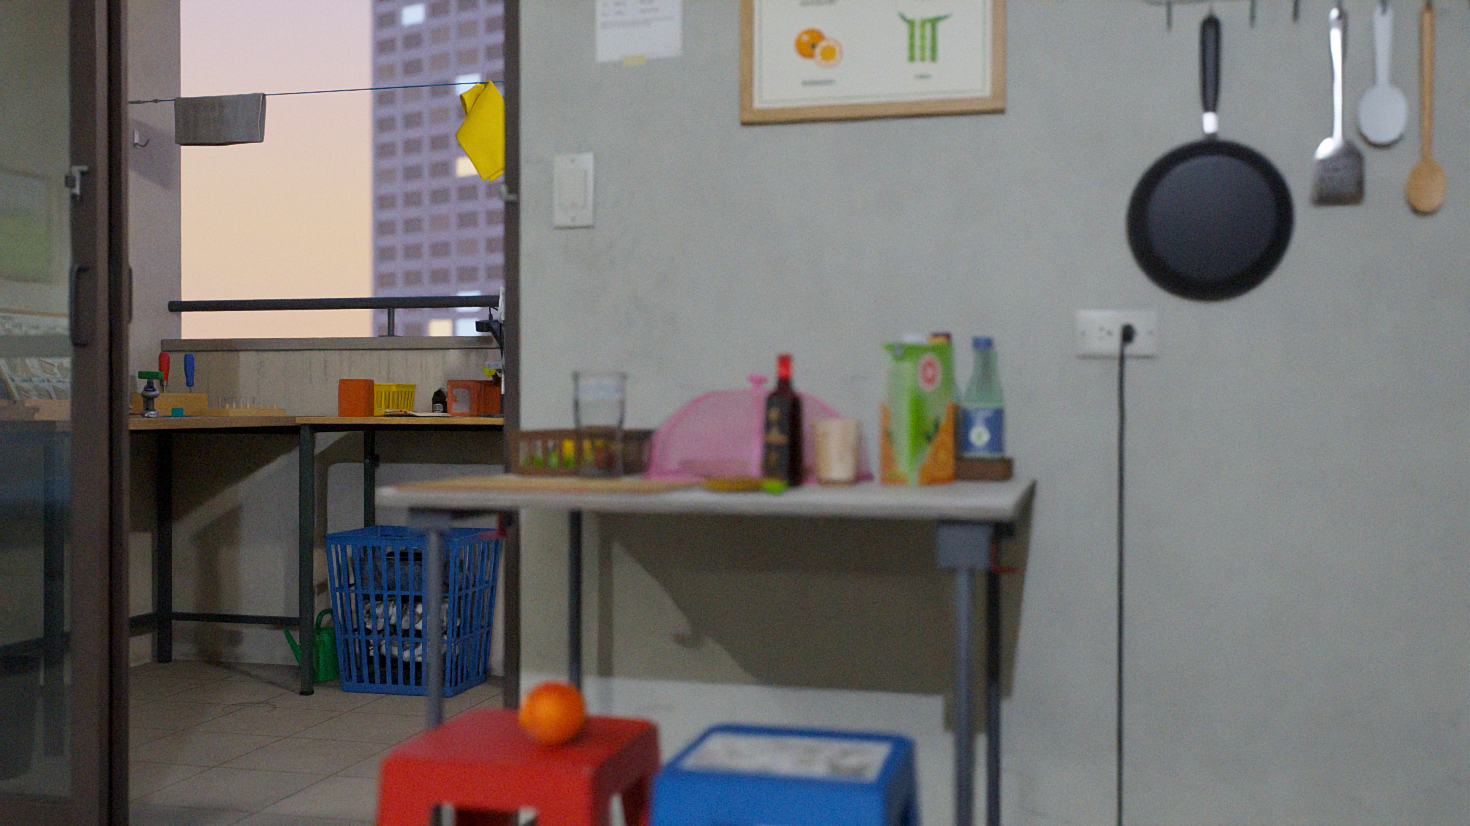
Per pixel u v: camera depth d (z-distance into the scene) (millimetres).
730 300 2318
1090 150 2174
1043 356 2194
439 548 1827
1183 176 2081
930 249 2236
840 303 2272
